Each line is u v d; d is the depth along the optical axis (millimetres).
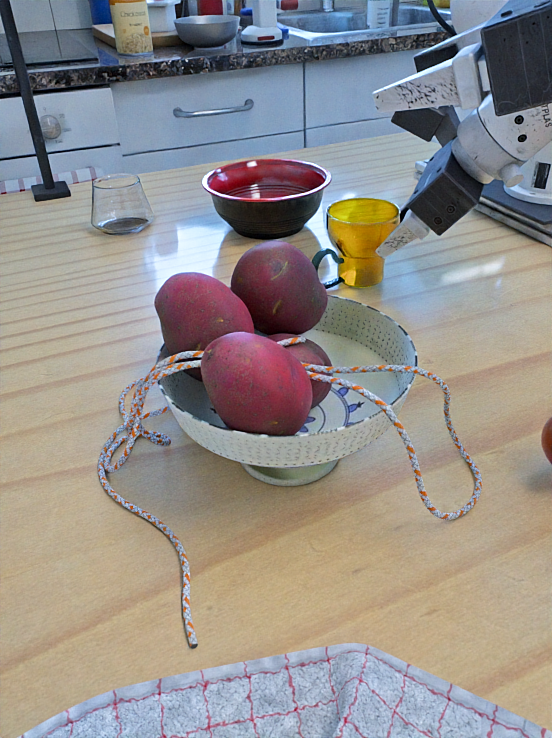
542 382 614
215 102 1369
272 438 408
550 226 859
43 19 1665
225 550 459
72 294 802
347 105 1487
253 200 853
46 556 461
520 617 408
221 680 376
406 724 350
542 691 369
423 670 377
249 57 1311
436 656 388
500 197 929
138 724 357
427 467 523
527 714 359
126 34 1287
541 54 350
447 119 649
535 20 342
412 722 352
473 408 585
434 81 386
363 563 446
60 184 1127
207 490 509
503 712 356
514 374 626
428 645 394
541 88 359
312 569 443
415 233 686
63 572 449
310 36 1439
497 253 858
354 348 557
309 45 1350
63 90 1233
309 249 891
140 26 1286
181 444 557
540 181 901
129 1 1256
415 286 788
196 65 1280
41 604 428
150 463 538
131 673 386
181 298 465
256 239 927
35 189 1108
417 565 443
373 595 424
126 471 531
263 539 466
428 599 421
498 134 619
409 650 392
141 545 466
